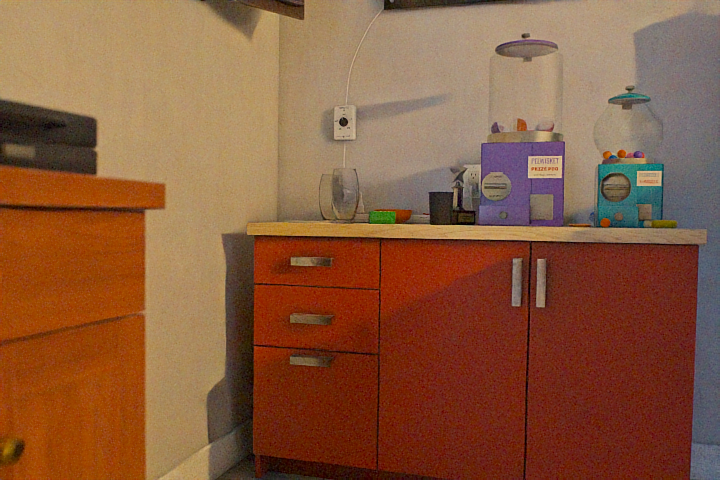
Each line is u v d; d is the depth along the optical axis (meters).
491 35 2.228
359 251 1.915
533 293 1.776
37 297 0.750
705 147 2.047
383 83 2.342
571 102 2.159
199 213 1.937
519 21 2.199
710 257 2.052
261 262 2.006
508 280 1.794
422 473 1.879
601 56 2.128
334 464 1.958
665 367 1.685
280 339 1.995
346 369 1.937
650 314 1.692
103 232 0.859
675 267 1.671
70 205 0.766
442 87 2.281
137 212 0.928
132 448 0.928
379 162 2.354
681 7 2.054
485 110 2.241
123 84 1.582
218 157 2.037
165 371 1.784
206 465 1.979
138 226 0.931
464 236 1.800
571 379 1.753
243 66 2.183
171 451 1.819
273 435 2.012
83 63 1.446
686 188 2.066
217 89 2.020
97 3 1.484
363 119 2.367
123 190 0.858
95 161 0.899
